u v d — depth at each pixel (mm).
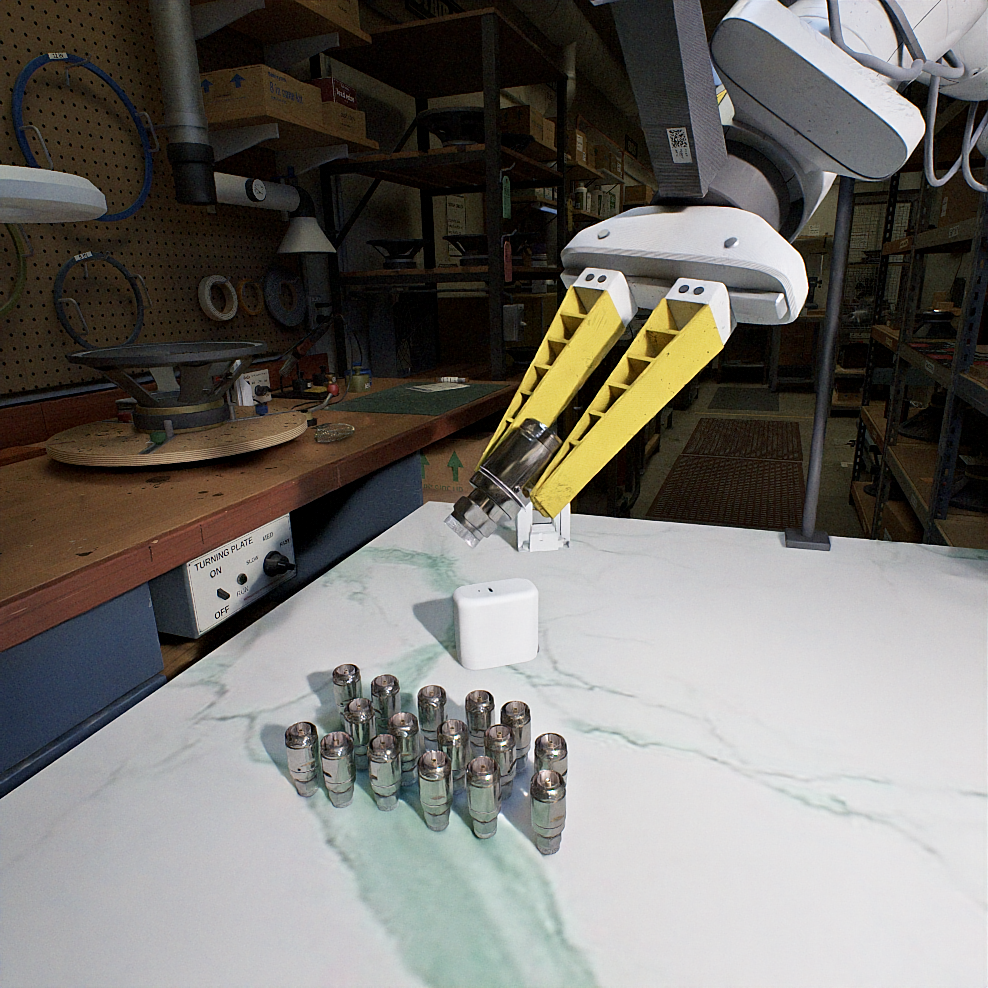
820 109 270
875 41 316
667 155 295
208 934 438
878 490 2768
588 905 451
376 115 2416
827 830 506
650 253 306
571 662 738
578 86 4626
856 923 433
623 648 763
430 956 420
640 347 292
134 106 1501
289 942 431
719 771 569
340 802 539
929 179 478
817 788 547
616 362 3326
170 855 500
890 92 261
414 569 990
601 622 822
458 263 3131
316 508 1620
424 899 459
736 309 290
